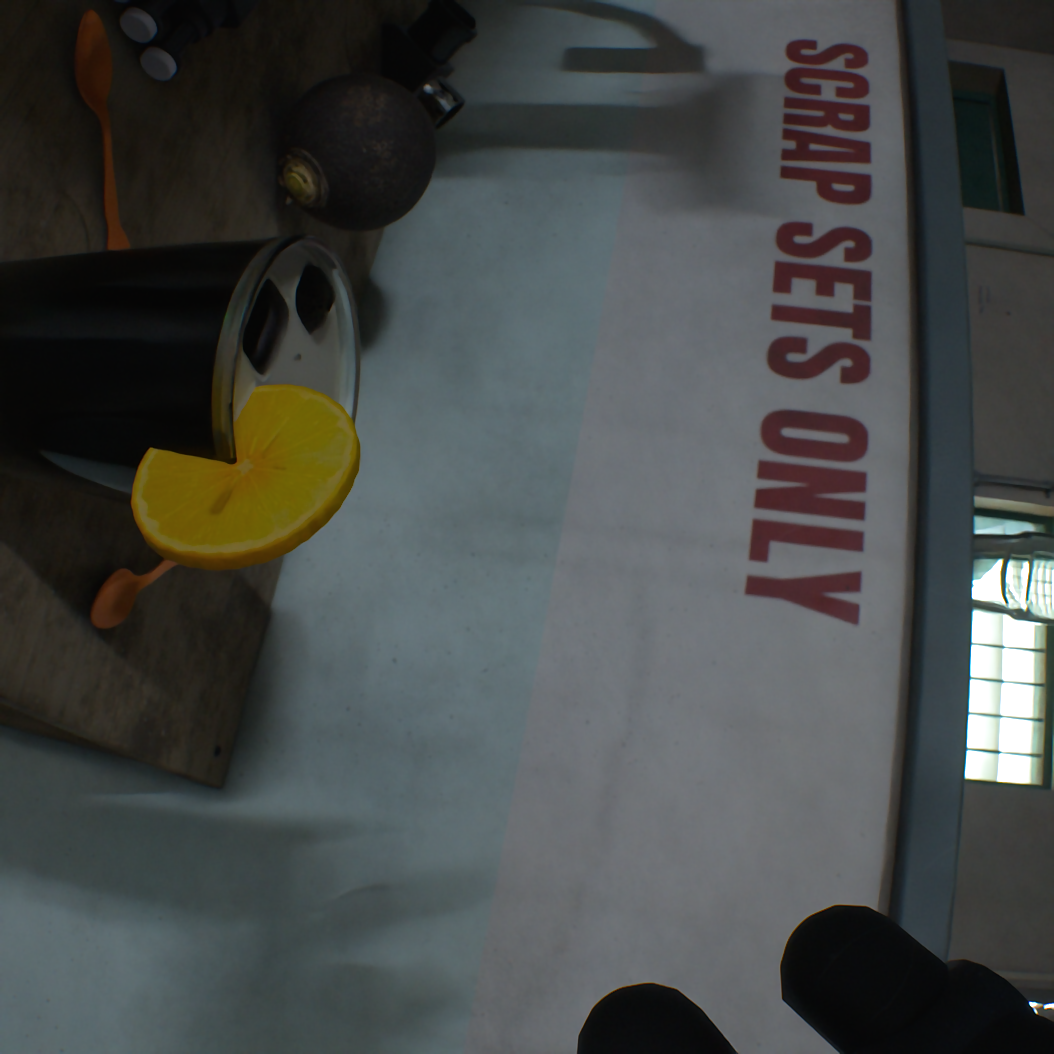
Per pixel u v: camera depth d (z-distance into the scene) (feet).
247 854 1.709
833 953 0.321
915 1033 0.290
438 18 1.999
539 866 1.643
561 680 1.772
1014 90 11.986
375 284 2.188
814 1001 0.318
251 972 1.620
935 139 2.094
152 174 1.310
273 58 1.592
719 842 1.621
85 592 1.286
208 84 1.408
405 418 2.035
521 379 2.037
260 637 1.850
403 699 1.794
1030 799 8.481
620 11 2.477
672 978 1.539
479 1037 1.536
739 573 1.810
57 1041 1.595
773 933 1.547
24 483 1.135
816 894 1.563
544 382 2.027
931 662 1.630
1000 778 9.155
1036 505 9.664
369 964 1.606
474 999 1.563
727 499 1.873
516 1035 1.530
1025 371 10.269
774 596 1.781
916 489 1.831
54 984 1.641
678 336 2.033
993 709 9.306
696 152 2.235
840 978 0.314
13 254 1.056
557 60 2.421
